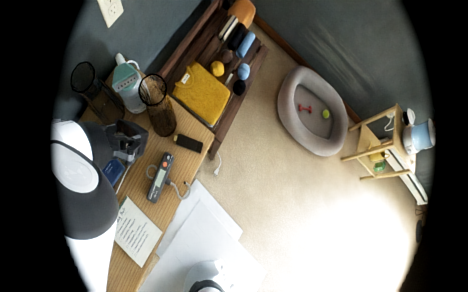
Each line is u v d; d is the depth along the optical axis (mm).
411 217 1966
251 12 1273
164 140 574
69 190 116
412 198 2034
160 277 524
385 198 1851
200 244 580
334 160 1715
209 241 590
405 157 1223
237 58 1021
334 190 1648
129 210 500
